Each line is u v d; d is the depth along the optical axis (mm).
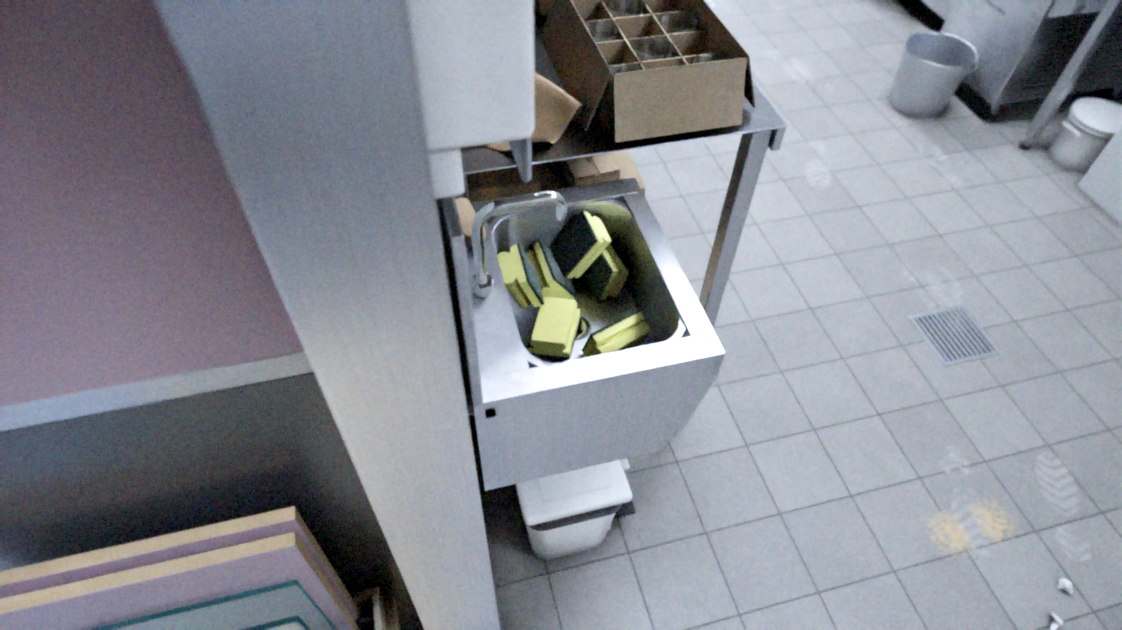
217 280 638
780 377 2022
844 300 2220
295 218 490
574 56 1277
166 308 647
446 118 607
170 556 886
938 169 2662
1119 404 1991
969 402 1983
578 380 954
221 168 554
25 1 434
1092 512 1777
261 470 885
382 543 1130
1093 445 1902
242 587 924
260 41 394
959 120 2874
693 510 1754
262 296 666
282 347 726
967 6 2794
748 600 1615
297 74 413
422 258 550
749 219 2455
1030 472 1845
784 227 2432
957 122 2864
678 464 1835
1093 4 2506
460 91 591
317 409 820
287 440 851
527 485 1463
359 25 401
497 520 1724
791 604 1612
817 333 2131
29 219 544
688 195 2529
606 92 1191
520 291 1117
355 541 1100
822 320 2165
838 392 1994
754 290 2238
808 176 2616
